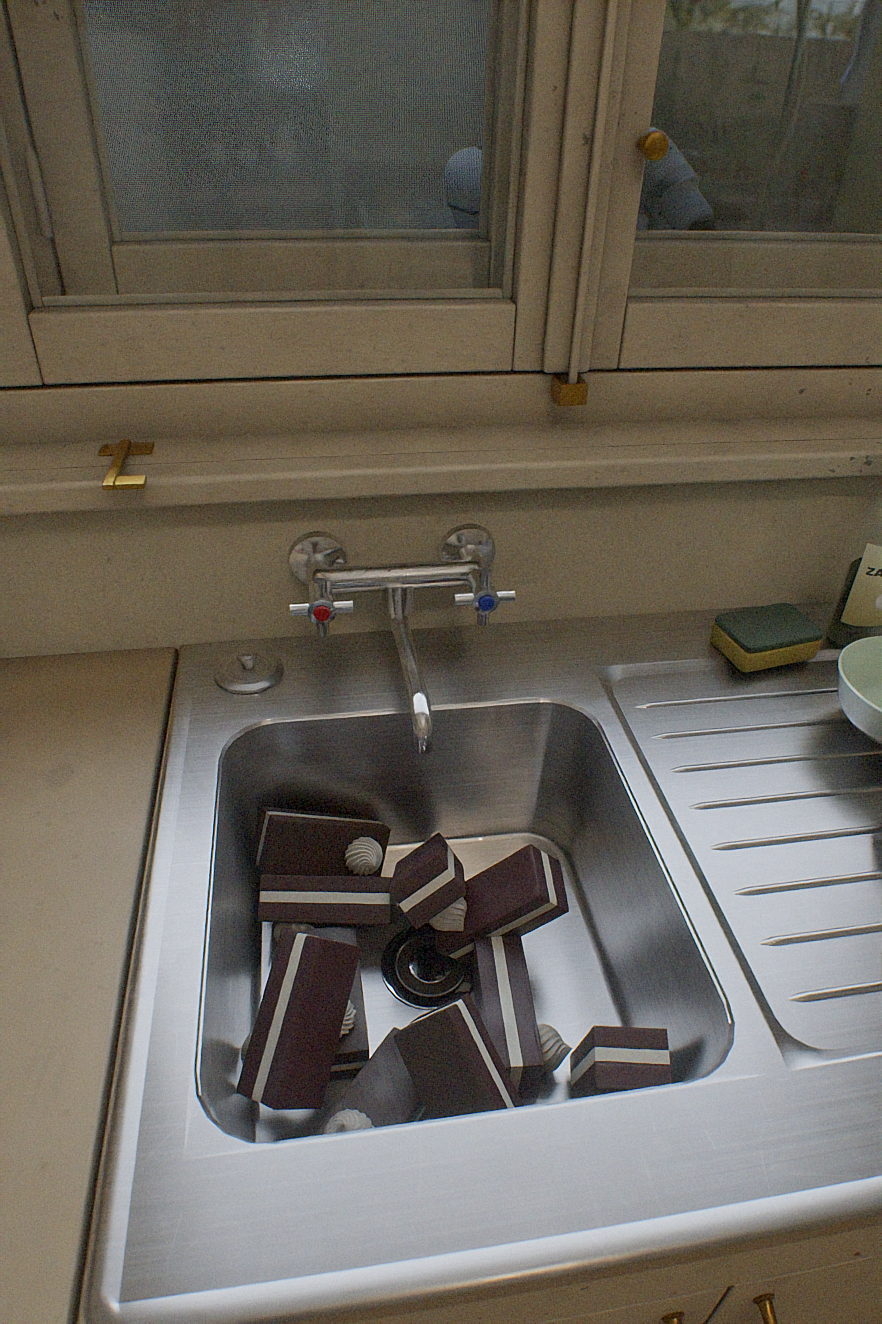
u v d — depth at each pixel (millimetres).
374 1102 627
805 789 731
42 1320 408
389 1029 719
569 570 904
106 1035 532
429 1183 463
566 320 796
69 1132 483
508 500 845
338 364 801
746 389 878
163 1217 444
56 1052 522
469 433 840
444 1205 454
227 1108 576
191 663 845
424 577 808
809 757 761
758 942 603
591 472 796
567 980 761
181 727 766
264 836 783
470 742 829
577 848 847
